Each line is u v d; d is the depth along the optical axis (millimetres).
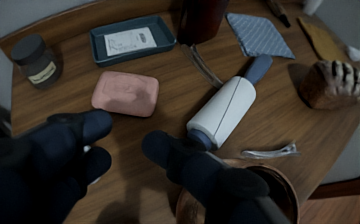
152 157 76
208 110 208
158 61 293
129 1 301
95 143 220
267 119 267
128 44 293
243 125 257
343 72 223
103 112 70
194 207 141
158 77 278
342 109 309
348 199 1039
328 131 274
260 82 301
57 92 246
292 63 345
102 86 226
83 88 254
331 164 243
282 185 132
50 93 244
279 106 283
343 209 998
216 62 308
